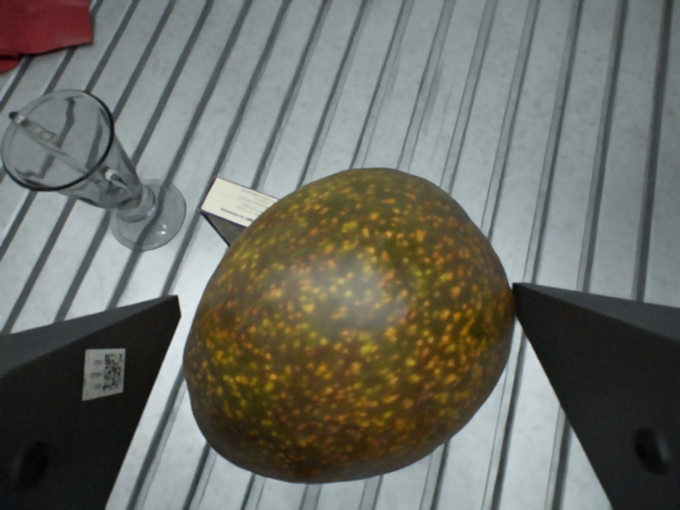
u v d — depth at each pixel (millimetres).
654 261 315
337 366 80
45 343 64
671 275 311
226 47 408
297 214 91
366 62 386
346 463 89
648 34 374
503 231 330
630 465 63
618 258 318
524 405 292
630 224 325
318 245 84
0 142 387
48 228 358
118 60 406
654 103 367
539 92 364
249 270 89
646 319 64
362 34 395
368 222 85
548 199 339
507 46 380
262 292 85
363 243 83
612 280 313
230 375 89
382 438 85
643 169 337
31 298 340
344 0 409
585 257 332
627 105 355
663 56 375
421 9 399
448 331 83
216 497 288
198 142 373
